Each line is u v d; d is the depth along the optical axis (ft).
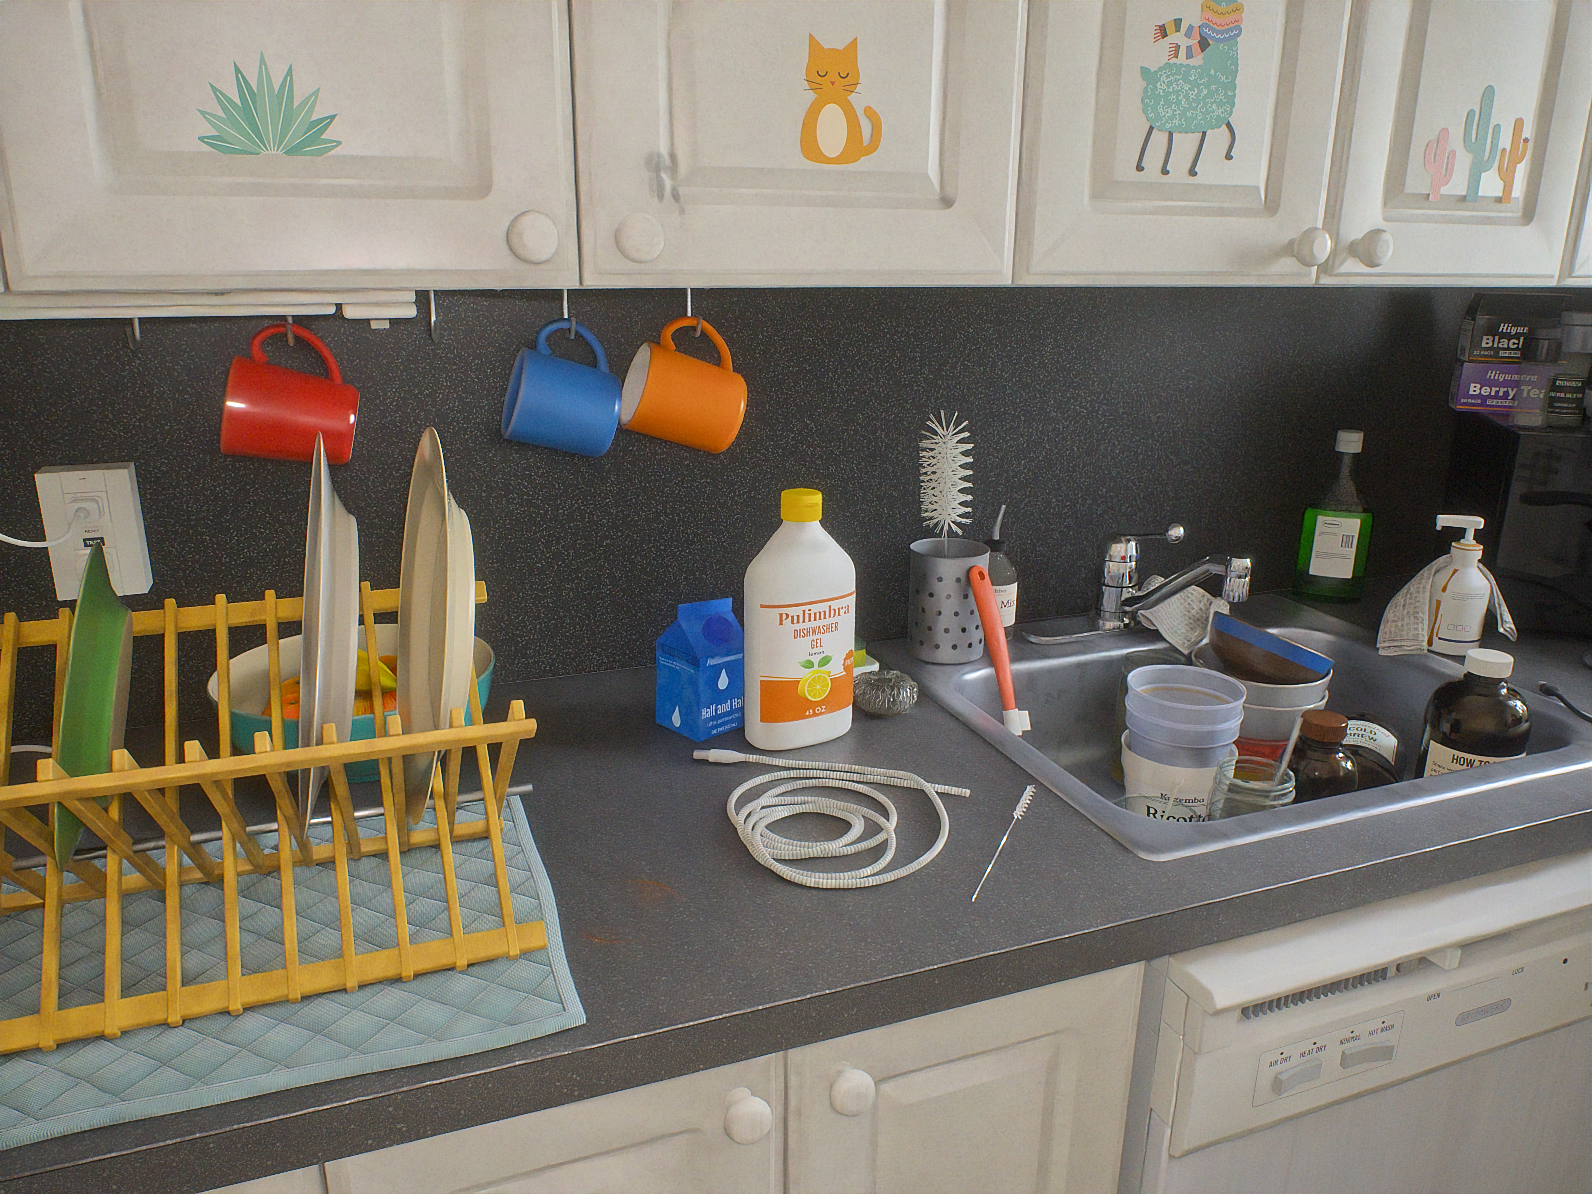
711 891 2.860
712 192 2.957
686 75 2.839
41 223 2.439
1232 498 5.164
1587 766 3.585
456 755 2.303
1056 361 4.636
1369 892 3.051
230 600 3.765
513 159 2.742
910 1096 2.752
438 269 2.751
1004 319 4.498
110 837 2.288
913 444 4.509
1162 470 4.980
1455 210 3.859
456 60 2.651
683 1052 2.390
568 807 3.273
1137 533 4.548
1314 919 3.117
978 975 2.627
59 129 2.404
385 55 2.584
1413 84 3.633
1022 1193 2.985
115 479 3.438
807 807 3.227
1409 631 4.513
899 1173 2.804
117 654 2.222
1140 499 4.981
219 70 2.478
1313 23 3.428
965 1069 2.808
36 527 3.503
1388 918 3.123
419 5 2.580
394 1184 2.302
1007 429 4.643
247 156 2.546
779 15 2.868
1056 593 4.960
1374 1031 3.139
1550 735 3.955
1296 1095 3.096
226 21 2.457
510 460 3.966
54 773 1.927
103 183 2.466
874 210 3.101
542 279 2.855
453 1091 2.220
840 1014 2.513
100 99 2.434
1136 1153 3.175
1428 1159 3.526
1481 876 3.335
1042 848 3.079
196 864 2.633
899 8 2.971
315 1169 2.249
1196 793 3.826
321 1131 2.142
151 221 2.511
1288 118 3.496
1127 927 2.757
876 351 4.342
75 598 3.490
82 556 3.445
